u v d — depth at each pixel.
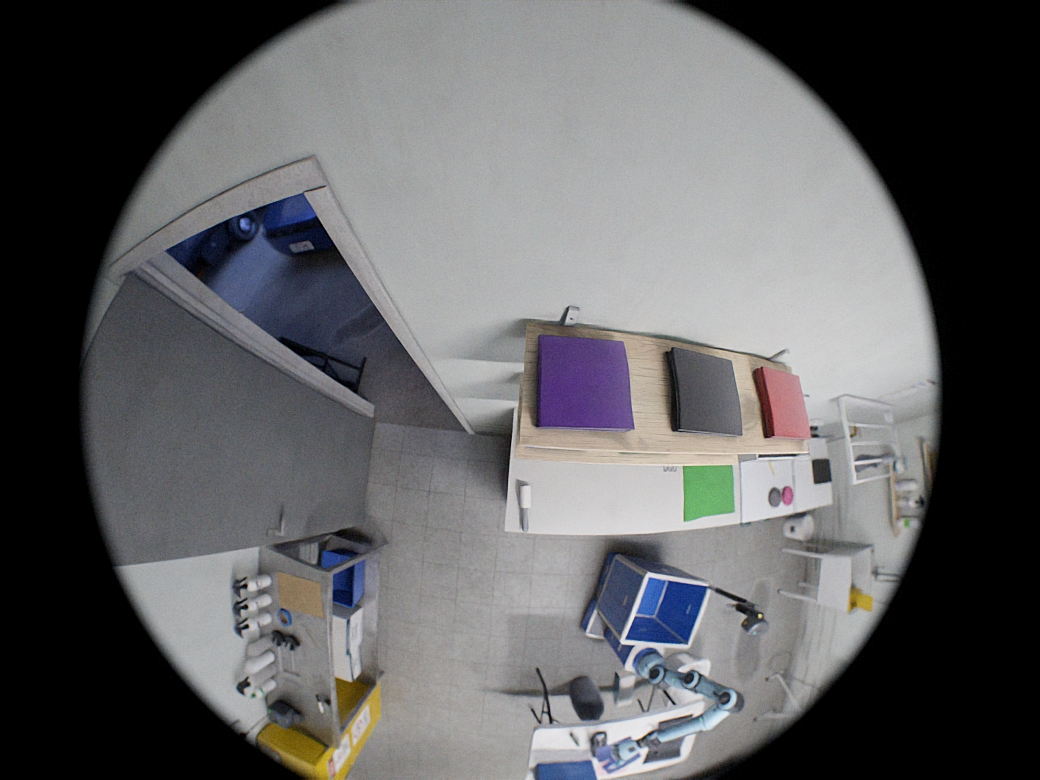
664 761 0.695
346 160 0.245
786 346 0.529
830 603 1.012
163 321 0.446
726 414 0.500
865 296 0.271
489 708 1.414
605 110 0.186
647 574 1.262
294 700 0.727
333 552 1.535
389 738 1.210
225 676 0.524
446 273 0.481
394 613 1.700
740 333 0.531
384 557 1.857
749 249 0.310
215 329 0.701
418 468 2.105
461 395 1.237
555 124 0.212
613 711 1.370
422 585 1.797
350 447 1.802
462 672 1.542
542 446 0.515
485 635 1.670
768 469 1.280
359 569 1.558
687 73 0.122
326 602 0.990
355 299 2.662
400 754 1.140
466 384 1.086
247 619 0.762
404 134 0.223
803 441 0.513
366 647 1.423
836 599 0.972
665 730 0.583
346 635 1.259
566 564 1.875
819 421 1.102
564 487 1.225
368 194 0.304
